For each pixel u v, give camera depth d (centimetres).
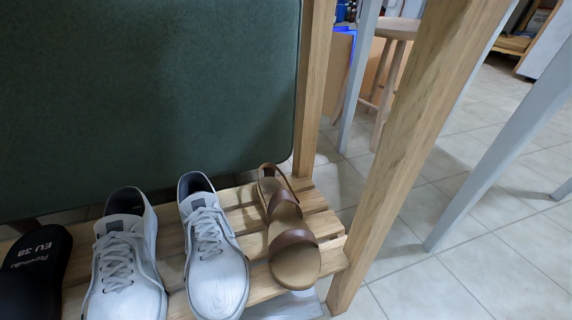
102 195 55.4
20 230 58.7
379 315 54.2
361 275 42.5
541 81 37.9
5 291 28.8
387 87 89.4
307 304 53.7
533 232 73.5
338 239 43.4
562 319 55.4
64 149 46.9
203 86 48.8
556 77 36.3
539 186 89.6
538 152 106.9
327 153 101.5
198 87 48.6
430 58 19.5
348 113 88.3
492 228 74.0
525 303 57.6
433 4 18.4
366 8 68.0
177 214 46.6
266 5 44.3
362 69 78.6
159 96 47.0
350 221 74.3
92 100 43.6
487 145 110.2
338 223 46.2
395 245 68.2
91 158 49.5
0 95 38.8
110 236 32.7
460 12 16.8
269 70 51.7
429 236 64.7
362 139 110.8
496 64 211.2
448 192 85.6
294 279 35.9
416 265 63.7
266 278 37.6
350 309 54.9
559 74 36.0
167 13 39.7
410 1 261.5
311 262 38.3
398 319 53.7
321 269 39.0
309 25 36.3
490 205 81.4
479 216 77.5
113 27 38.4
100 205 76.1
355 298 56.8
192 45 43.7
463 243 69.5
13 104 40.1
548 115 39.1
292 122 64.6
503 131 43.7
